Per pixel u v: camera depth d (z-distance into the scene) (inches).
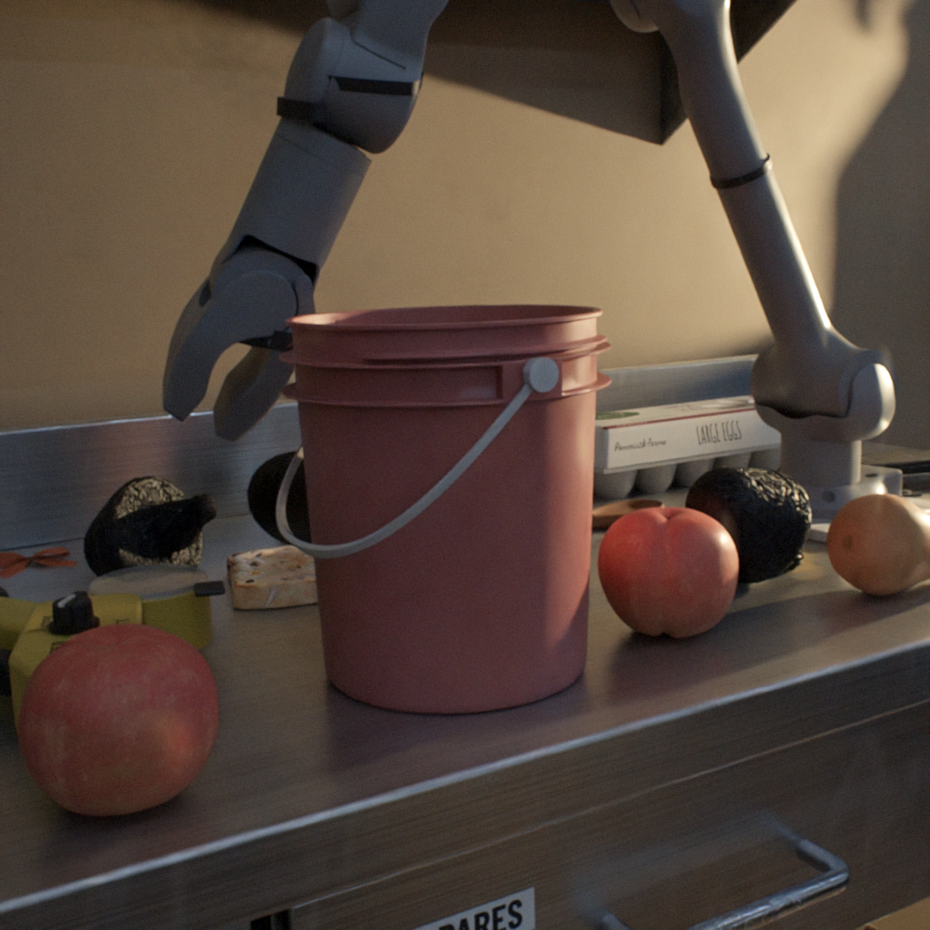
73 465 38.96
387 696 23.80
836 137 56.83
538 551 23.36
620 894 23.96
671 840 24.48
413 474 22.50
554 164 48.95
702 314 54.09
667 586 26.66
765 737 24.80
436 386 22.08
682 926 24.98
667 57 50.53
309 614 30.50
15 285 38.99
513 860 22.44
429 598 23.02
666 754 23.43
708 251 53.76
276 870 19.37
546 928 23.09
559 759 22.07
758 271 36.69
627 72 50.17
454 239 47.06
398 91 29.15
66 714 18.62
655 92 51.05
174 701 19.20
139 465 40.07
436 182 46.31
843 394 36.55
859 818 27.44
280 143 29.60
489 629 23.23
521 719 23.31
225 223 42.28
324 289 44.54
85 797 18.89
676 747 23.54
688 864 24.82
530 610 23.52
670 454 43.23
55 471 38.69
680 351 53.73
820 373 37.11
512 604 23.28
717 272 54.21
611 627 28.71
